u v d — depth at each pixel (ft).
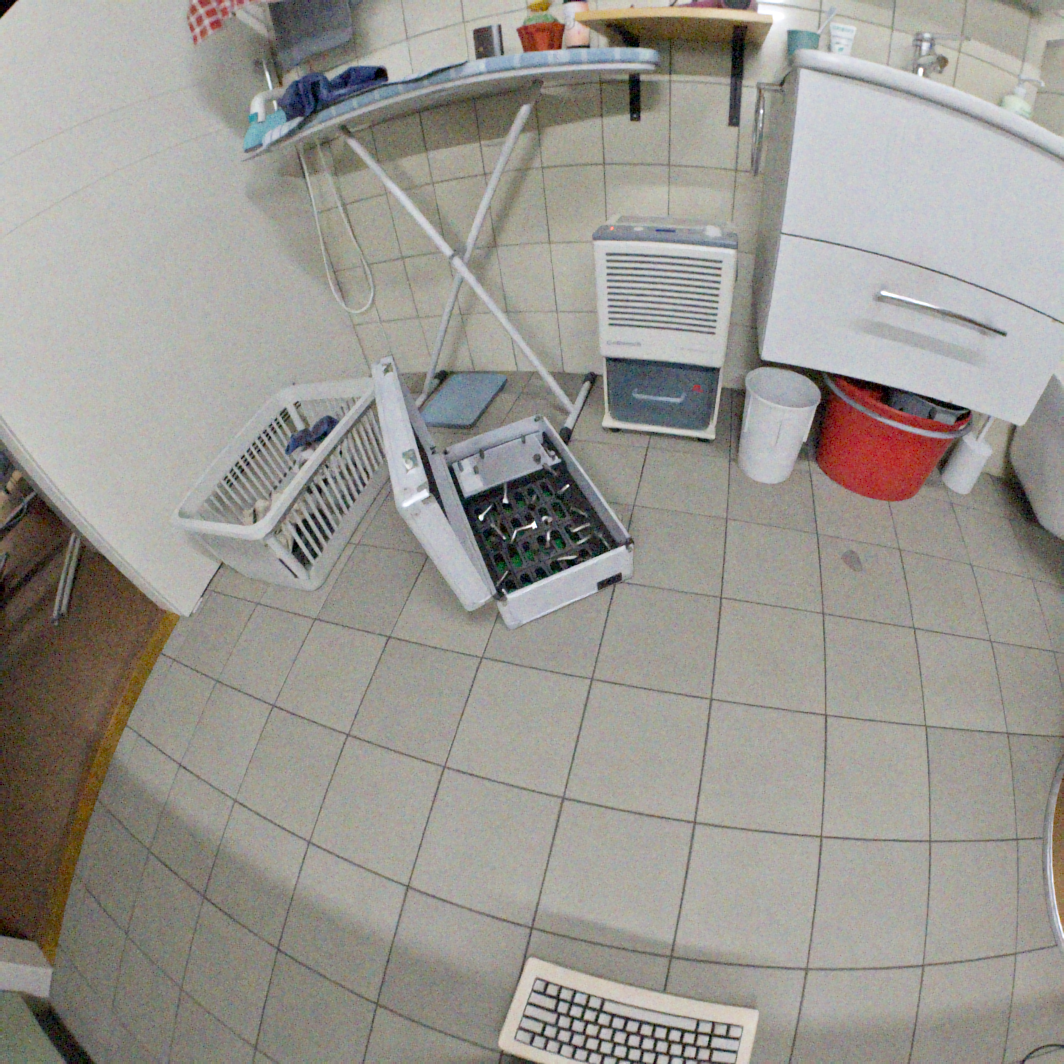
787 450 3.093
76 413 1.587
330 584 3.004
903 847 1.933
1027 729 2.187
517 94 2.205
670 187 2.721
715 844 2.046
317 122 1.610
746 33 1.416
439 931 1.822
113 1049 0.978
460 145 2.570
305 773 2.251
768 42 1.629
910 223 1.543
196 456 2.702
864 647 2.596
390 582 2.989
